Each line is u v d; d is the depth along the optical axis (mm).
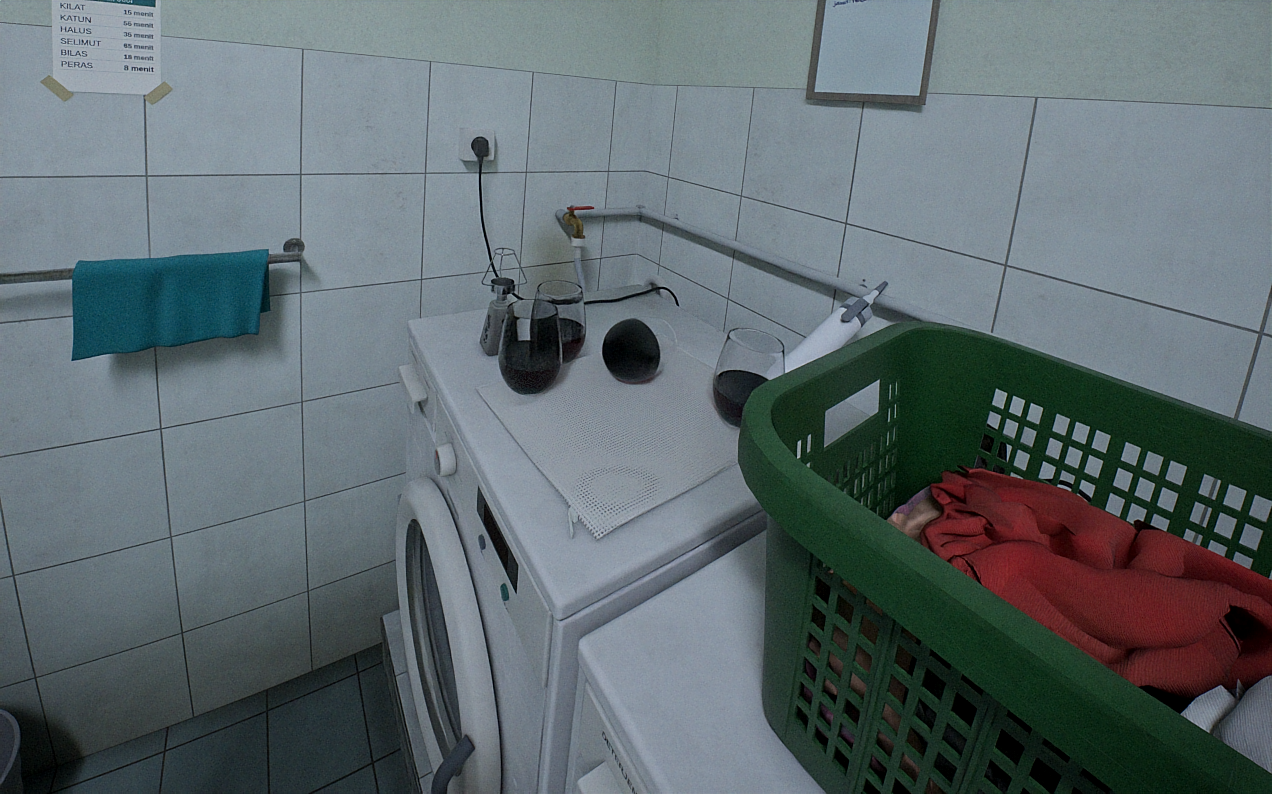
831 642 271
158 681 942
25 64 730
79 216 793
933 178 774
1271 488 303
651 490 541
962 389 468
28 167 749
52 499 818
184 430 916
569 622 421
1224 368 498
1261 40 477
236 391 955
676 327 976
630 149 1373
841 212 909
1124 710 150
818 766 286
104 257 818
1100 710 154
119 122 804
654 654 374
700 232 1177
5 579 791
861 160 876
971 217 727
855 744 261
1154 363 550
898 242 820
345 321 1046
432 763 664
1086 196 611
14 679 810
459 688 544
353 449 1094
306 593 1082
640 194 1415
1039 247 654
